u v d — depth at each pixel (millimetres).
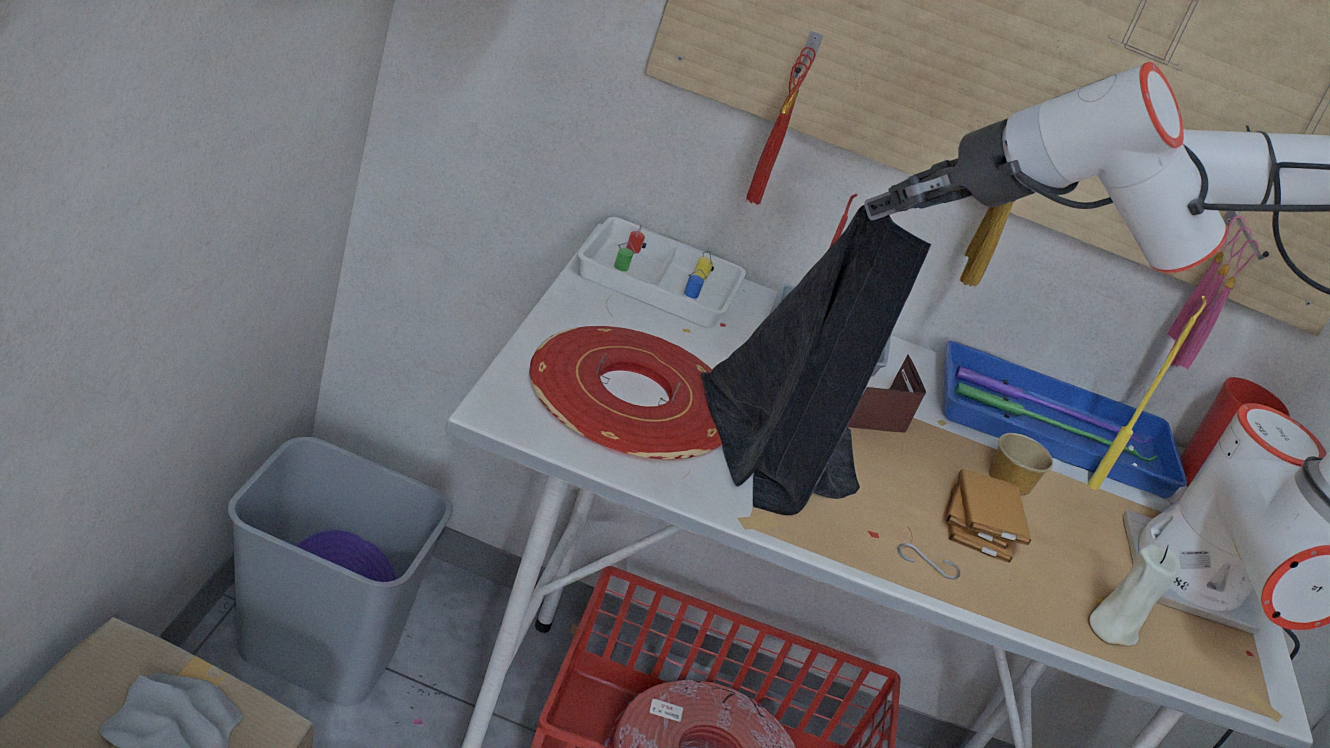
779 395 1263
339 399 1962
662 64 1569
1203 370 1586
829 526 1240
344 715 1711
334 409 1974
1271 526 1130
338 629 1625
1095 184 1500
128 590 1474
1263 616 1318
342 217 1765
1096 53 1430
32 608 1229
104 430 1267
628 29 1574
